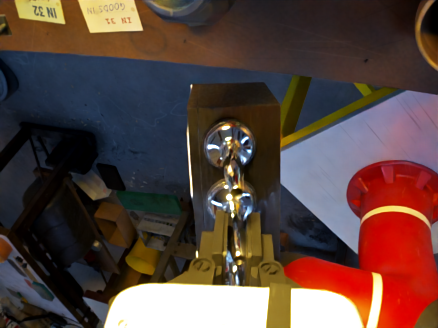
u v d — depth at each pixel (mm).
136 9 583
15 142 2145
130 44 632
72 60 1858
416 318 531
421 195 780
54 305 2106
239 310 157
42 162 2530
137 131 2095
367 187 826
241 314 155
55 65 1905
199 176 273
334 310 163
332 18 530
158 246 2661
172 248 2212
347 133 773
